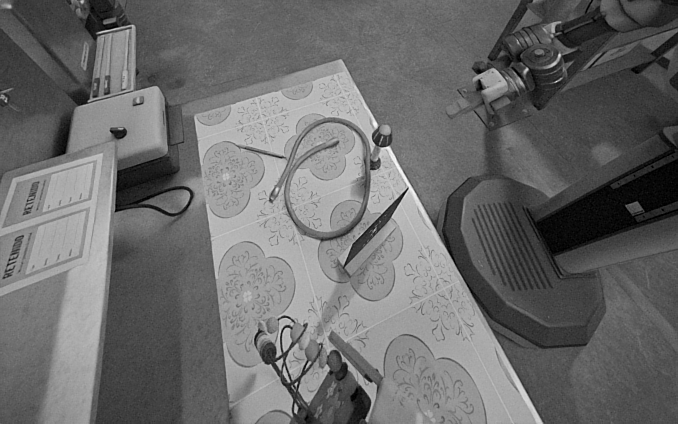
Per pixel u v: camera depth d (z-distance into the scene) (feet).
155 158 2.357
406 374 1.863
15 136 1.879
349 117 2.981
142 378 1.850
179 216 2.395
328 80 3.265
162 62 6.985
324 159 2.706
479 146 5.760
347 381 1.407
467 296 2.098
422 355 1.914
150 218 2.383
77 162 1.766
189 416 1.761
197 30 7.665
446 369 1.881
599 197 3.245
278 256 2.228
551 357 3.977
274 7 8.263
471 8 8.341
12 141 1.848
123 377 1.854
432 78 6.786
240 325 1.986
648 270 4.595
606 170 3.160
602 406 3.757
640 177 2.863
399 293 2.100
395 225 2.369
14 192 1.662
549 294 3.697
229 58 7.089
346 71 3.351
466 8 8.338
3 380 1.240
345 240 2.299
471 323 2.012
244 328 1.977
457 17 8.097
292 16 8.040
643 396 3.827
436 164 5.528
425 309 2.049
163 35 7.539
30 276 1.432
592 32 2.515
